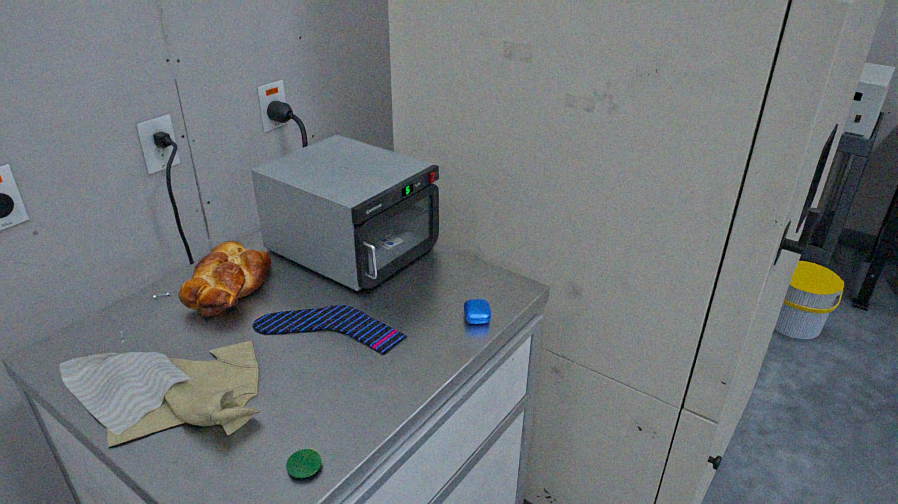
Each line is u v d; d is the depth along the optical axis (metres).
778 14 1.000
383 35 2.068
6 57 1.223
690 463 1.491
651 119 1.198
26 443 1.504
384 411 1.004
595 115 1.263
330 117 1.992
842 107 1.446
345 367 1.091
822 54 0.989
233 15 1.601
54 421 1.098
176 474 0.896
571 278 1.470
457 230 1.623
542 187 1.412
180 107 1.563
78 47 1.325
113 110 1.429
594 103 1.253
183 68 1.536
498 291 1.288
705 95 1.120
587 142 1.299
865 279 2.900
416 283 1.310
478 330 1.180
